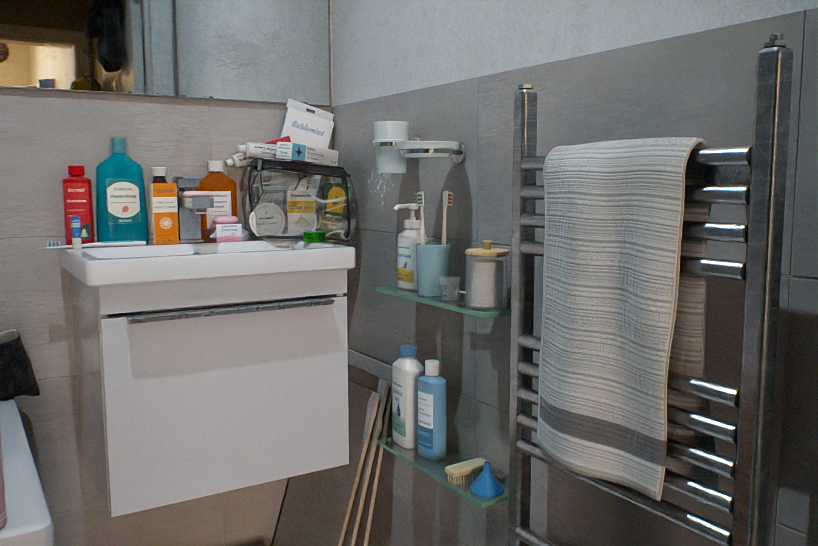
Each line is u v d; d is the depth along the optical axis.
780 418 0.876
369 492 1.646
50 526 0.896
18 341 1.414
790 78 0.773
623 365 0.936
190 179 1.605
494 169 1.306
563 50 1.153
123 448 1.306
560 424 0.998
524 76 1.223
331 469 1.700
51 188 1.524
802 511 0.860
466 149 1.372
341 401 1.530
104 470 1.334
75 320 1.540
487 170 1.323
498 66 1.290
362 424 1.637
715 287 0.940
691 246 0.884
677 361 0.915
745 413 0.818
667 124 0.987
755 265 0.797
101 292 1.261
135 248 1.526
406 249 1.441
